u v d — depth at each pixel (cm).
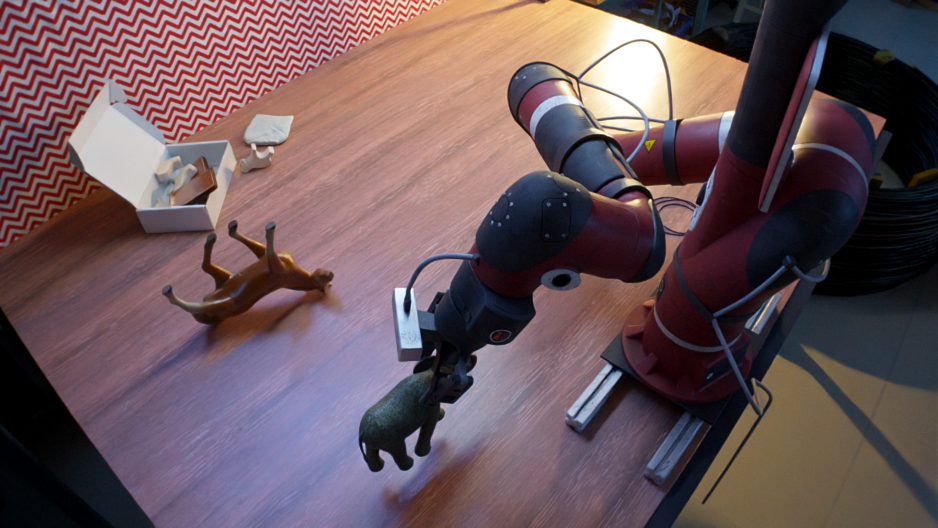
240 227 125.6
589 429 93.8
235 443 92.6
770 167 59.7
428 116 151.6
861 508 165.1
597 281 114.4
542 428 94.1
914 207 189.2
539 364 102.2
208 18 137.5
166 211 120.8
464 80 162.9
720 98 156.7
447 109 153.6
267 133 145.2
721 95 157.7
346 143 144.6
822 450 178.7
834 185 69.3
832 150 72.2
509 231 61.7
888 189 194.6
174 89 139.4
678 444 88.4
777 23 58.3
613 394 98.0
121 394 98.3
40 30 109.5
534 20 186.9
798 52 58.5
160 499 85.9
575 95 92.6
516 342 105.3
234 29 144.3
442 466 90.1
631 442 92.1
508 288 65.6
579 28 183.1
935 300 217.7
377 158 140.4
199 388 99.3
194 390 99.0
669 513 84.6
